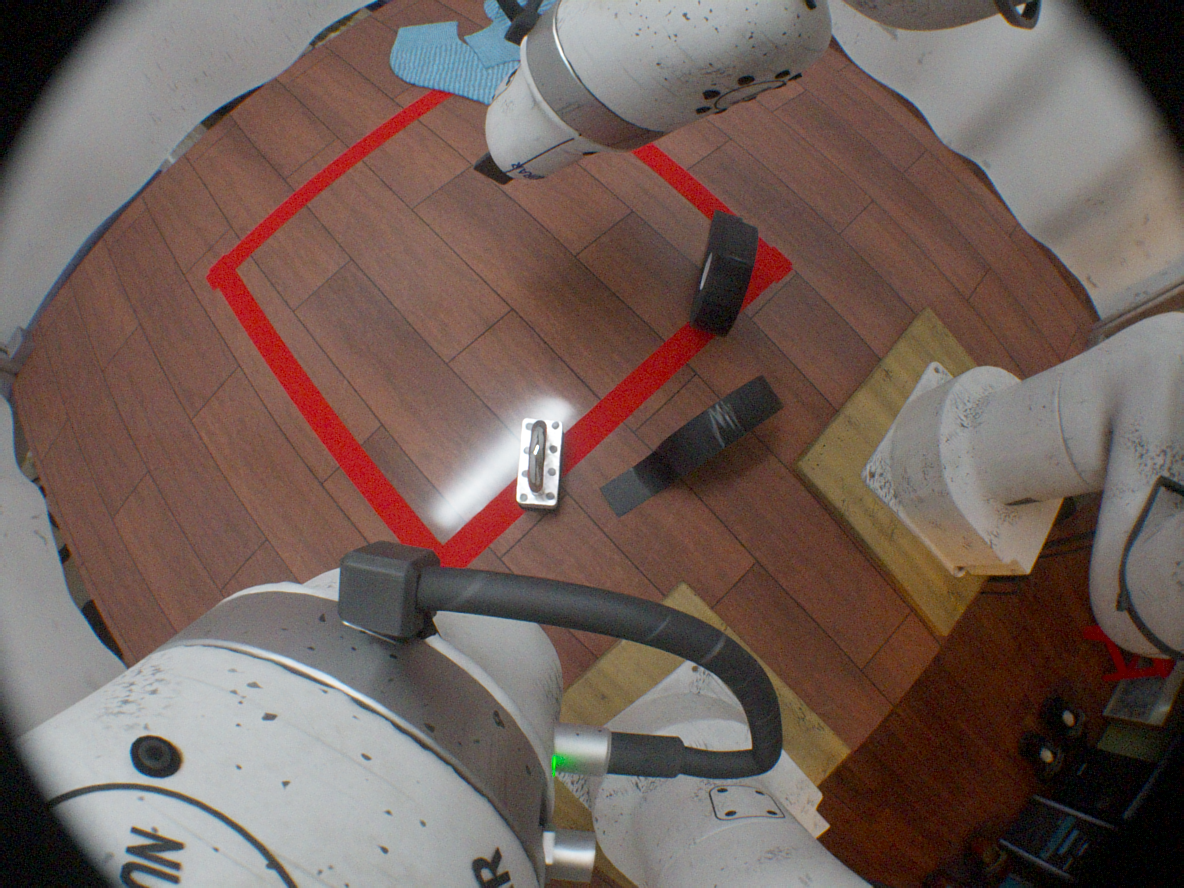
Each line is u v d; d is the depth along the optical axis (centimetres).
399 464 41.4
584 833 8.1
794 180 47.6
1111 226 39.3
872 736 109.9
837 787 107.4
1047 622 116.0
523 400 42.7
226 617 7.2
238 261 43.7
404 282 43.9
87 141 34.0
